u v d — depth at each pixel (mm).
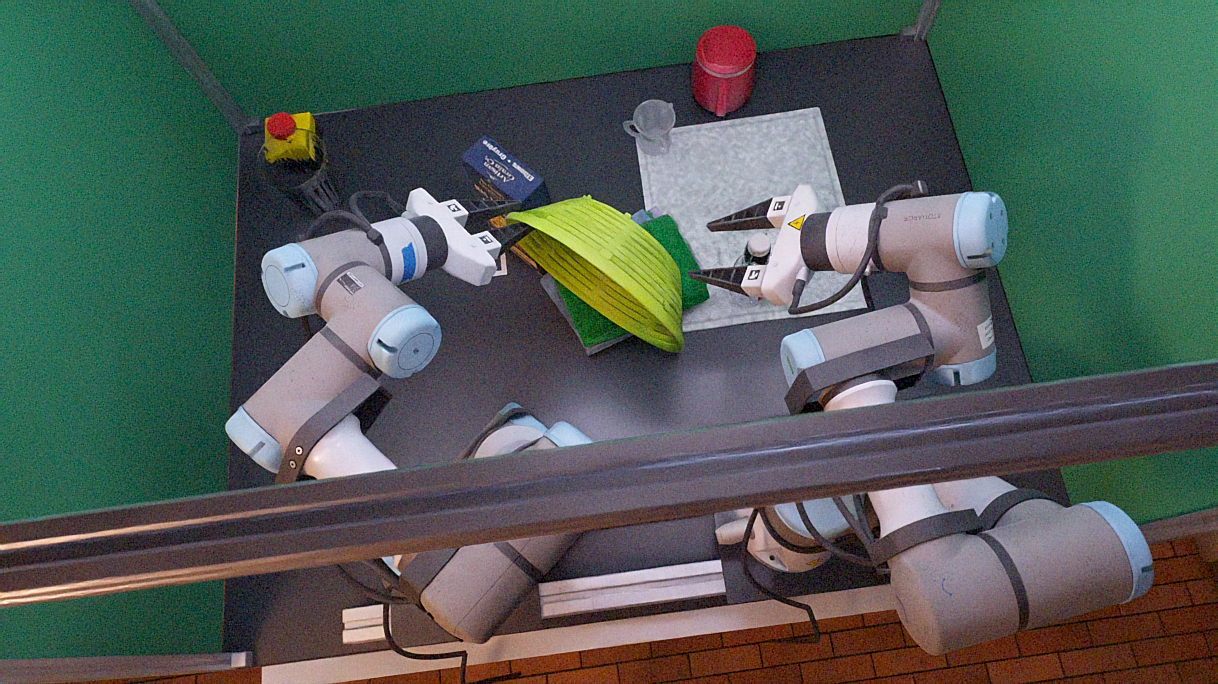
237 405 1138
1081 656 1674
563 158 1240
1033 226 1032
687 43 1243
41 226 805
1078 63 893
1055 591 584
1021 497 657
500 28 1166
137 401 924
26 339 764
